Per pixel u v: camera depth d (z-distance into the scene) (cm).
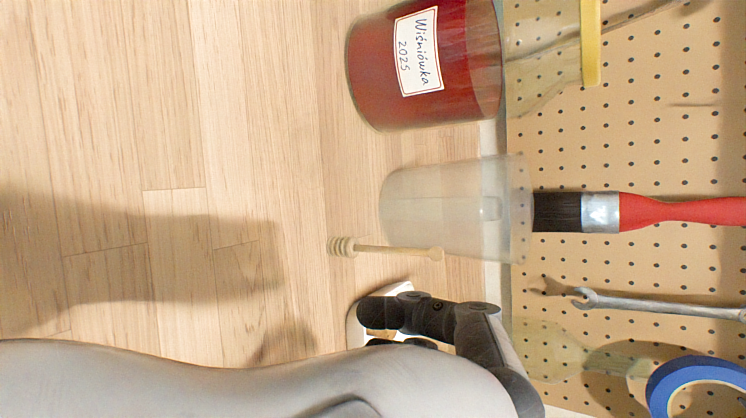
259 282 27.7
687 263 42.9
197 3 23.6
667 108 42.4
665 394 40.9
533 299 52.6
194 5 23.5
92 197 18.7
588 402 50.1
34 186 16.8
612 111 45.3
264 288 28.1
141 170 20.7
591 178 47.2
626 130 44.7
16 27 16.4
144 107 20.9
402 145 47.3
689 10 40.5
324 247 34.1
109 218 19.4
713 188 41.0
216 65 24.8
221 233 25.0
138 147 20.6
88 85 18.6
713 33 39.7
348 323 35.8
